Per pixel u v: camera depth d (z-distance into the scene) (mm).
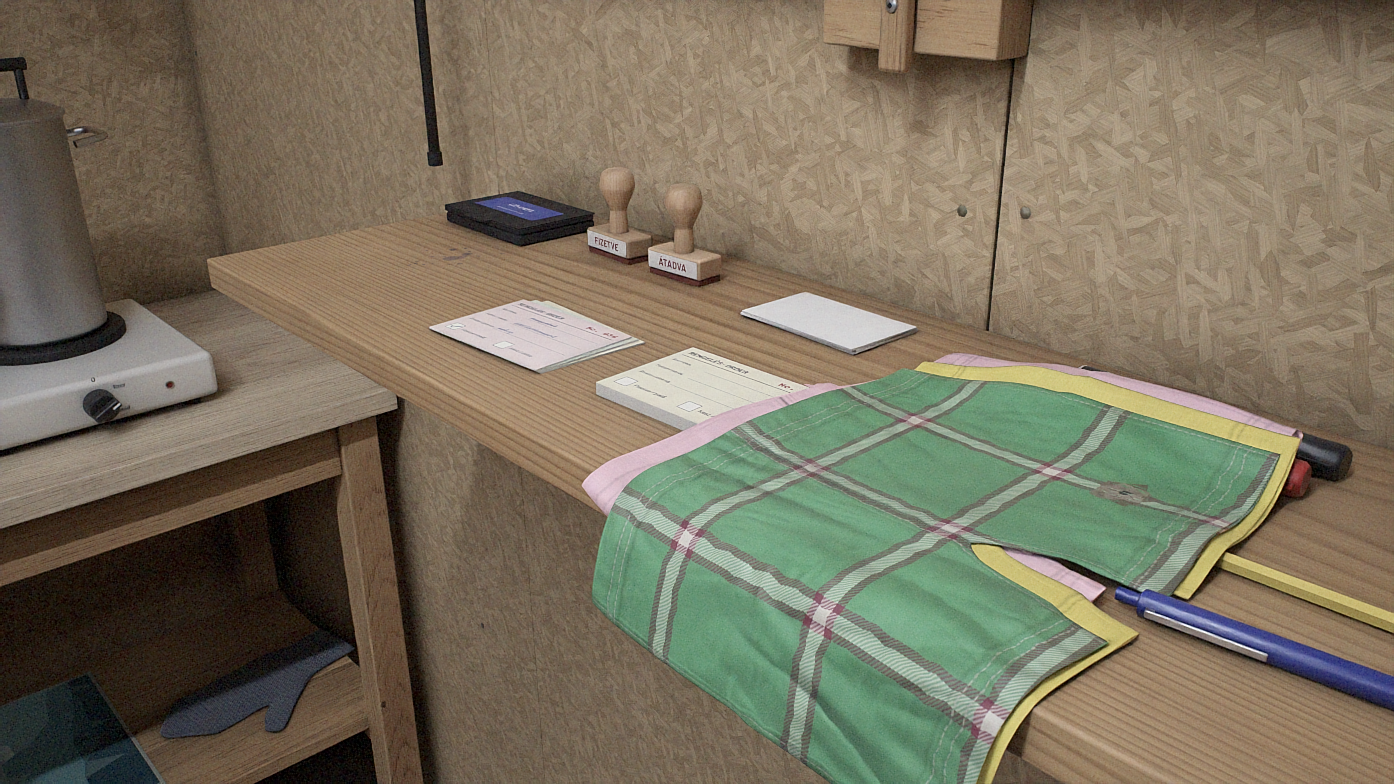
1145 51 557
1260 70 520
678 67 808
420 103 1091
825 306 699
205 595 1739
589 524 1069
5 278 1165
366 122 1185
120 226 1507
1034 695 357
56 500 1068
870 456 501
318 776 1652
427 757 1553
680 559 450
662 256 764
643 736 1101
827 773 410
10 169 1131
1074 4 577
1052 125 604
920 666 374
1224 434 487
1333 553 437
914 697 374
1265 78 519
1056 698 358
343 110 1216
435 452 1275
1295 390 547
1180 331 582
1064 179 608
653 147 852
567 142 932
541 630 1200
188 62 1505
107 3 1422
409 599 1449
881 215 707
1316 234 521
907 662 378
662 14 806
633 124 863
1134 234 586
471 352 642
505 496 1179
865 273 730
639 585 466
